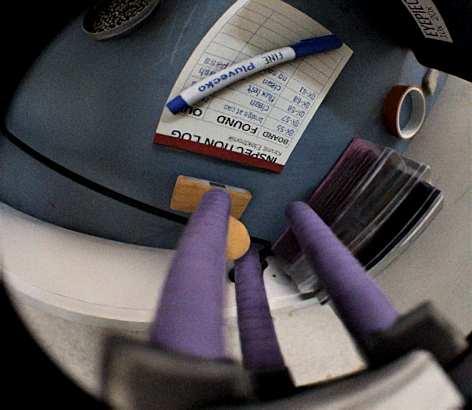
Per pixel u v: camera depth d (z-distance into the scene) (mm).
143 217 122
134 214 116
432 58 83
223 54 73
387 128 183
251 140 123
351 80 126
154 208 91
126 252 113
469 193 157
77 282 54
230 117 105
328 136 159
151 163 102
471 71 56
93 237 98
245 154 127
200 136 103
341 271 52
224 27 58
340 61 104
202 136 104
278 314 188
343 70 117
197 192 118
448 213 177
